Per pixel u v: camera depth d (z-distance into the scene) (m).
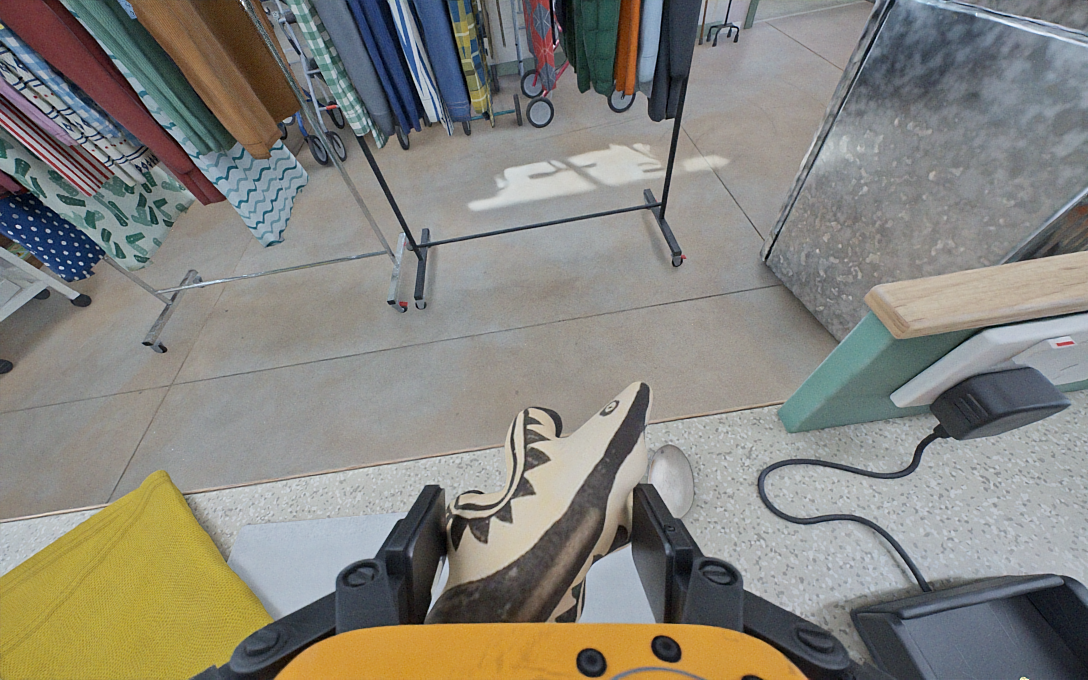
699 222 1.797
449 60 0.948
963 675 0.192
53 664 0.251
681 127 2.339
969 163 0.826
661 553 0.109
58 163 1.059
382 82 0.972
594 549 0.128
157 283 2.071
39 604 0.277
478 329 1.584
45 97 0.916
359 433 1.369
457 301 1.696
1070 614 0.189
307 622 0.089
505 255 1.837
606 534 0.132
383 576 0.096
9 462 1.493
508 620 0.114
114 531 0.302
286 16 2.033
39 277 1.847
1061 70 0.668
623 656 0.066
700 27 3.056
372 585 0.093
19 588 0.288
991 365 0.196
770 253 1.533
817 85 2.411
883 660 0.197
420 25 0.951
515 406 1.352
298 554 0.278
